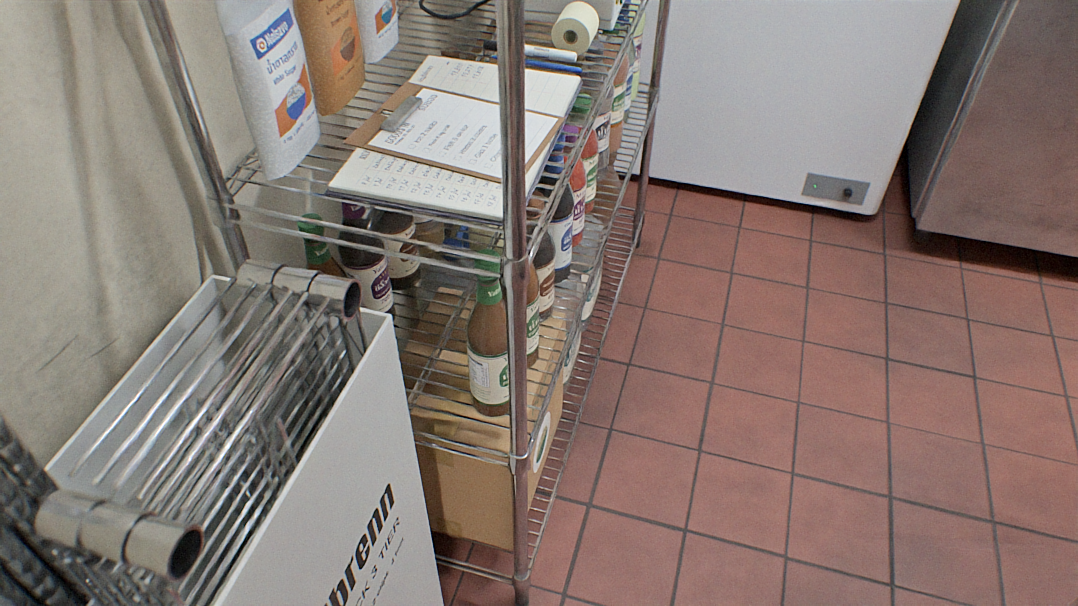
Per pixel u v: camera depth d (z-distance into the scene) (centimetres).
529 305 115.2
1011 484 168.4
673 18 203.6
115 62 79.9
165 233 92.5
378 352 90.3
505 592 151.1
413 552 120.3
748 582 152.7
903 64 194.8
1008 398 184.8
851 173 218.9
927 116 222.2
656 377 188.9
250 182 96.9
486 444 124.8
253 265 82.8
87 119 78.0
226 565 76.0
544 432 149.2
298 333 92.3
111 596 68.6
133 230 87.3
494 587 151.8
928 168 208.8
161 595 66.5
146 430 90.2
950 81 205.2
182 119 86.7
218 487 79.3
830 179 221.8
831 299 207.8
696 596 150.7
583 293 137.9
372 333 94.9
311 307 81.9
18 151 71.2
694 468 170.9
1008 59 176.0
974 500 165.7
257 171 98.7
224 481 86.7
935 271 215.7
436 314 145.0
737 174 229.6
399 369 98.0
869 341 197.4
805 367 191.3
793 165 222.4
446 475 132.4
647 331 199.5
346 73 107.0
